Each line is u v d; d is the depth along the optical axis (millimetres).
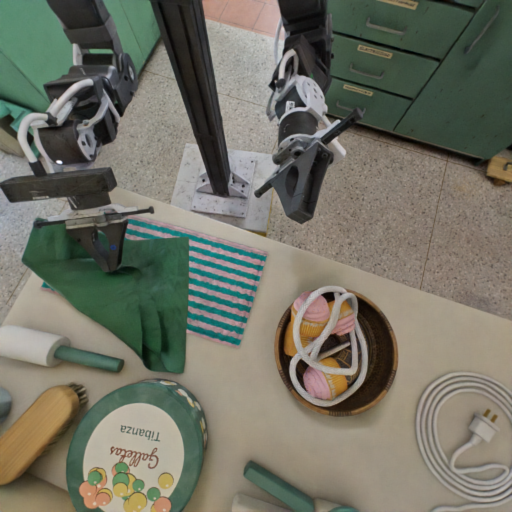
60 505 387
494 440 425
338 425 430
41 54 1065
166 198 1468
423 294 482
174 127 1582
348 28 1085
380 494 407
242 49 1730
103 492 350
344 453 420
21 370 449
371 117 1433
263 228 924
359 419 432
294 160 325
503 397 441
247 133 1573
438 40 1021
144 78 1671
